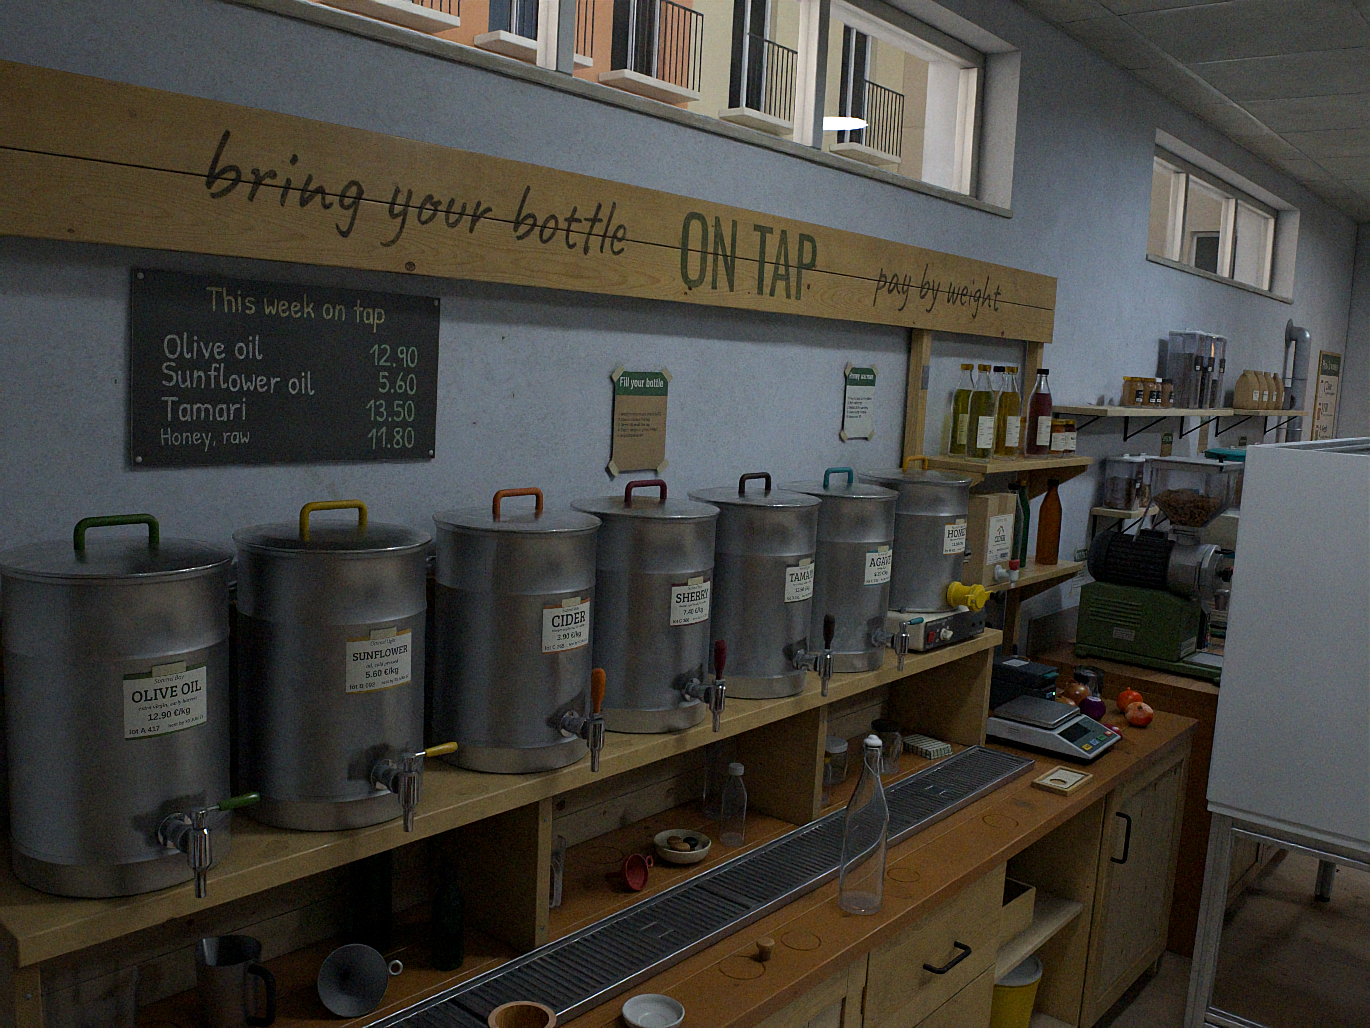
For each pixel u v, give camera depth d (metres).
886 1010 2.046
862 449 2.897
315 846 1.457
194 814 1.258
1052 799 2.612
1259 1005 3.242
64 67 1.400
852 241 2.626
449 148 1.768
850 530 2.390
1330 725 2.558
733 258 2.313
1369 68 3.618
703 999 1.717
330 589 1.460
